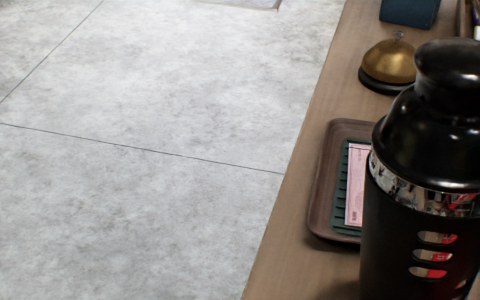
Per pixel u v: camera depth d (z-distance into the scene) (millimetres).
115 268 1921
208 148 2370
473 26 1086
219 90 2665
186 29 3056
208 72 2770
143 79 2714
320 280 666
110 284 1875
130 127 2456
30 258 1942
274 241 706
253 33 3043
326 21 3155
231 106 2580
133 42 2949
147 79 2715
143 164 2291
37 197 2147
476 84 450
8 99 2576
